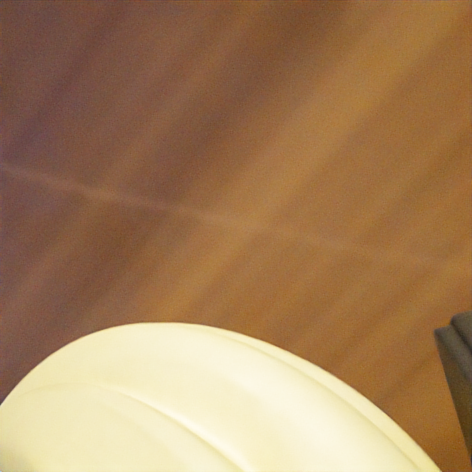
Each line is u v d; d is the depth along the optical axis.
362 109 0.132
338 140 0.134
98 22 0.129
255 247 0.144
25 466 0.056
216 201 0.140
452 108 0.131
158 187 0.140
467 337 0.059
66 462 0.053
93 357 0.061
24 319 0.153
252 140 0.135
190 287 0.148
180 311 0.150
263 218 0.141
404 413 0.156
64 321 0.153
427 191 0.137
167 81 0.132
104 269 0.147
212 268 0.146
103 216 0.143
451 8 0.125
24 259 0.148
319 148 0.135
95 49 0.131
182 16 0.128
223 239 0.143
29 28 0.130
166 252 0.145
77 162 0.139
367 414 0.060
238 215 0.141
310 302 0.148
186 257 0.145
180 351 0.056
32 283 0.150
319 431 0.051
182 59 0.130
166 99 0.133
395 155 0.135
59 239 0.145
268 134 0.135
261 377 0.053
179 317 0.151
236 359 0.054
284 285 0.146
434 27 0.126
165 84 0.132
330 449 0.050
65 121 0.136
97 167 0.139
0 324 0.154
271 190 0.139
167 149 0.137
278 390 0.052
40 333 0.154
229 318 0.150
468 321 0.060
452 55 0.127
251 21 0.127
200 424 0.054
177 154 0.137
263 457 0.052
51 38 0.130
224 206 0.141
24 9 0.129
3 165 0.140
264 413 0.052
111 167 0.139
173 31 0.129
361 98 0.131
